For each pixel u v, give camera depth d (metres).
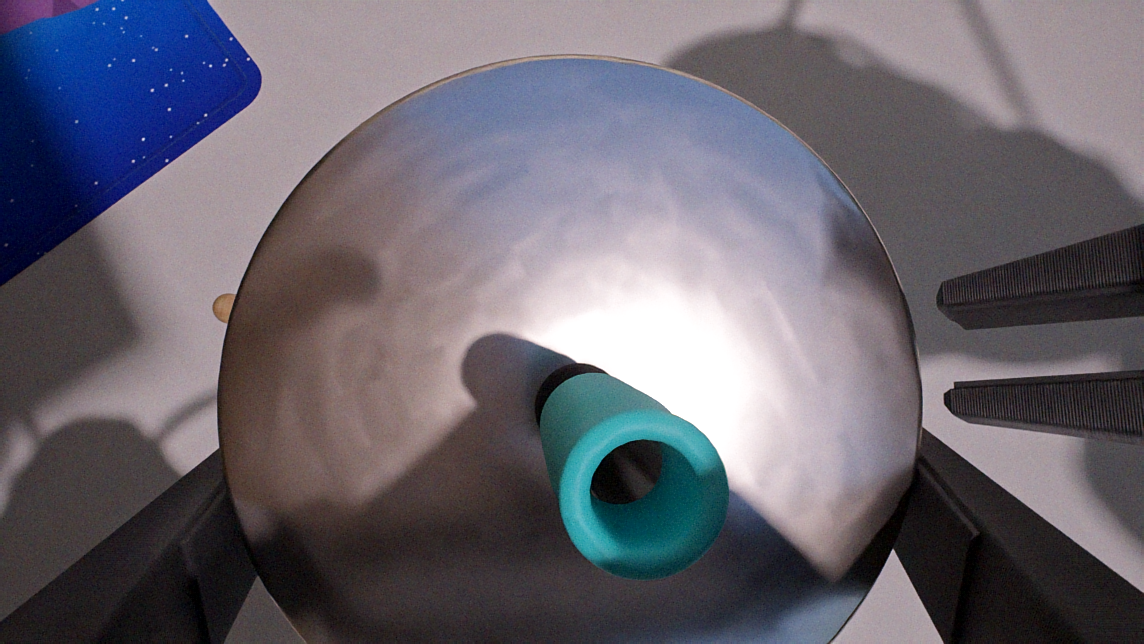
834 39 0.450
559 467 0.061
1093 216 0.406
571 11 0.476
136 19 0.514
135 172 0.485
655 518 0.060
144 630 0.097
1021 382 0.121
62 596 0.094
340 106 0.480
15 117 0.506
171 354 0.452
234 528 0.120
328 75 0.486
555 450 0.064
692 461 0.053
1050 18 0.437
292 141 0.478
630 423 0.052
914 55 0.441
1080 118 0.420
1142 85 0.421
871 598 0.374
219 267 0.462
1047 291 0.120
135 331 0.458
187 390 0.445
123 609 0.093
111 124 0.496
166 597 0.102
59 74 0.511
